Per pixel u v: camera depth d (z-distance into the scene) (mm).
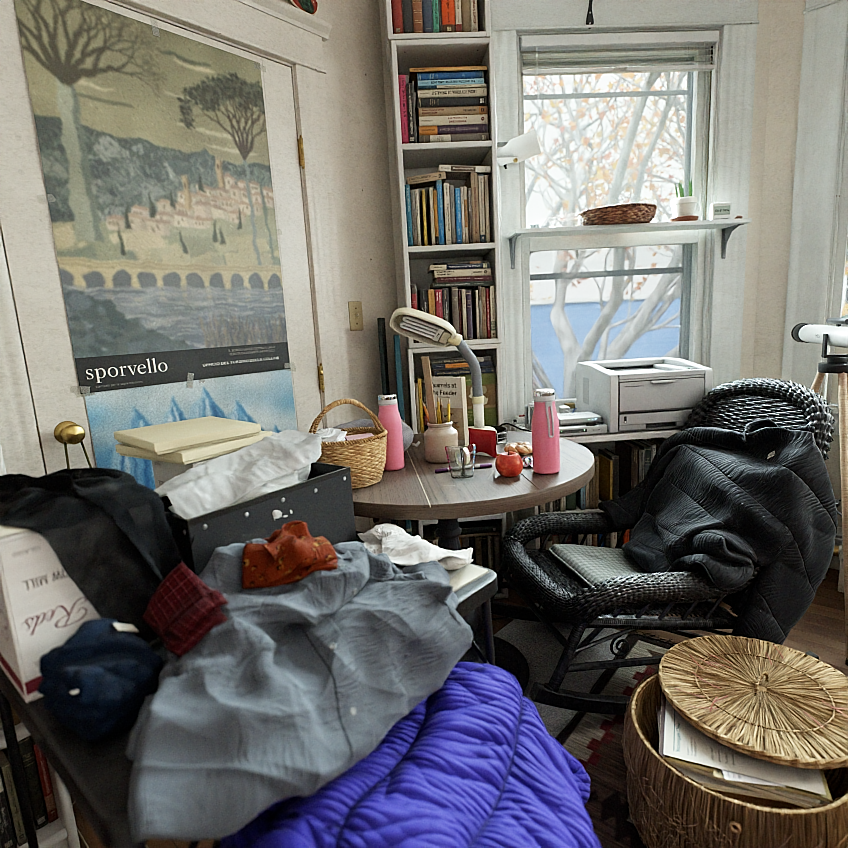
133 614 884
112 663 749
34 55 1350
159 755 623
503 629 2100
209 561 944
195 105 1655
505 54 2207
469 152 2074
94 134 1459
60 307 1439
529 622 2138
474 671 990
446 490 1383
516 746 860
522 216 2344
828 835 977
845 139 2205
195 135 1661
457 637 909
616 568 1776
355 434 1595
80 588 826
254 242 1833
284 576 887
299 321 2000
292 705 702
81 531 825
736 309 2456
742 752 1107
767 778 1077
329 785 743
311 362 2054
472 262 2099
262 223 1853
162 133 1588
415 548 1119
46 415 1435
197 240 1689
